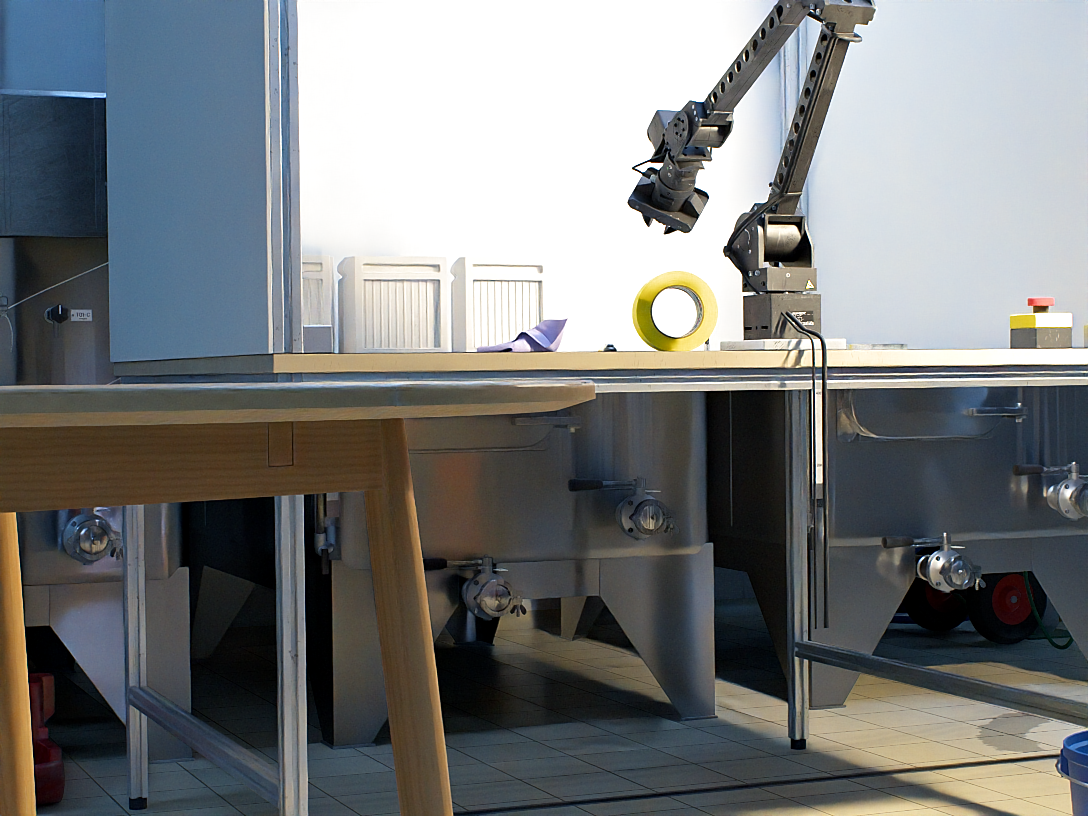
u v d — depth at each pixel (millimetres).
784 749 4115
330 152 3767
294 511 2679
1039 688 4861
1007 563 4784
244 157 2743
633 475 4407
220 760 2996
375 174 3800
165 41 3169
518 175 3908
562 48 3940
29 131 3897
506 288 3235
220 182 2866
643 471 4416
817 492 4528
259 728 4434
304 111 3747
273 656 5583
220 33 2852
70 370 3956
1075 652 5472
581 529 4363
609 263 3982
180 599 4054
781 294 2976
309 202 3753
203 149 2954
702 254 4059
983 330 3561
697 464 4467
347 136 3779
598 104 3970
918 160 3737
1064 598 4845
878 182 3863
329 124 3765
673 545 4445
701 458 4476
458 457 4257
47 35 3932
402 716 1858
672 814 3519
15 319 3916
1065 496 4739
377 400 1395
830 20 2844
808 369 2964
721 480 4950
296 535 2677
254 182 2698
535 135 3920
